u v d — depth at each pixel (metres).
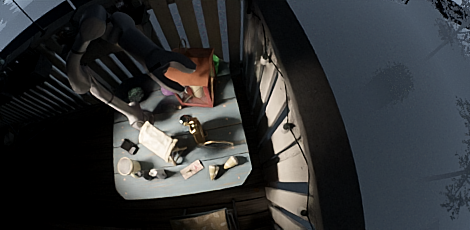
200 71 0.655
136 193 0.771
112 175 1.511
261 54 0.822
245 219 1.328
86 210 1.388
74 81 0.419
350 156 0.410
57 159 1.594
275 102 0.744
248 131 1.582
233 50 1.385
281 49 0.538
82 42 0.350
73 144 1.647
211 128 0.861
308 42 0.544
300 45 0.541
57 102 1.503
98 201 1.422
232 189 1.422
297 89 0.487
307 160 0.441
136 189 0.778
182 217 0.958
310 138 0.437
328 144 0.427
